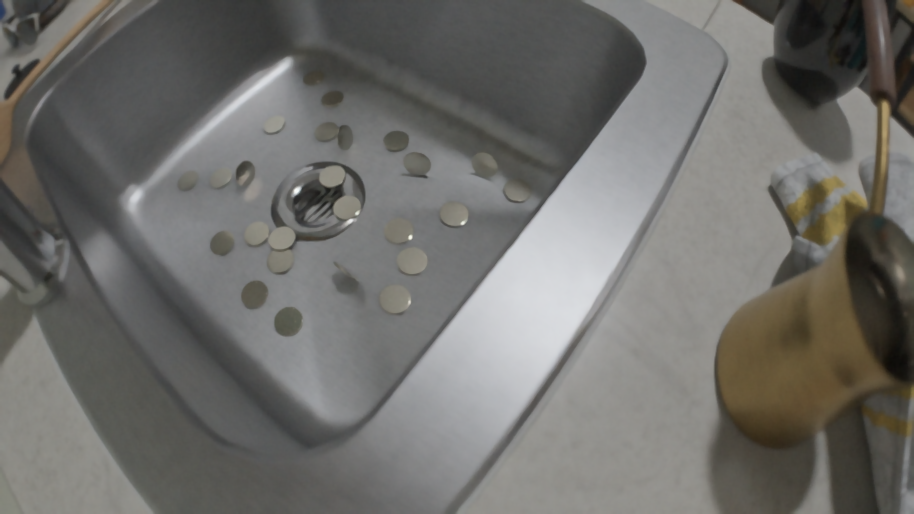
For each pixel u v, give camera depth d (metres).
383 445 0.165
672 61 0.273
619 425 0.170
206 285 0.377
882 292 0.131
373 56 0.482
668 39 0.286
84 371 0.170
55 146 0.299
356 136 0.458
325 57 0.506
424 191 0.426
